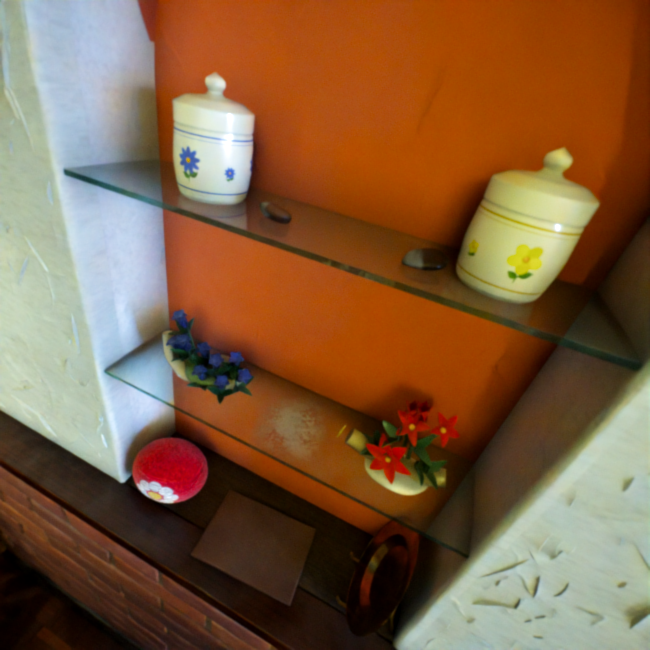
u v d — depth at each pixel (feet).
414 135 0.936
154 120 1.208
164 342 1.355
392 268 1.126
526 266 0.698
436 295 1.109
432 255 0.817
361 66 0.913
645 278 0.744
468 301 1.078
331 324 1.317
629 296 0.776
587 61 0.750
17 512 2.689
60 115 0.933
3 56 0.863
